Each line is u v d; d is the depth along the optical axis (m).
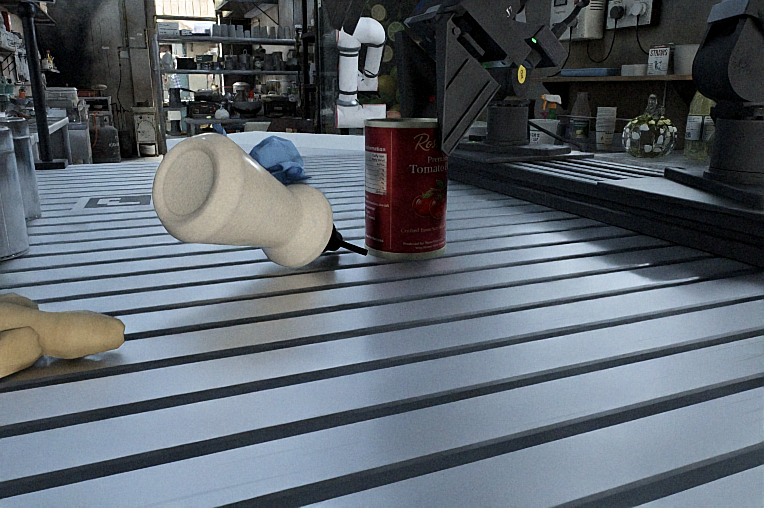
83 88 9.173
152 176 0.971
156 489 0.214
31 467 0.226
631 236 0.597
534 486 0.216
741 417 0.262
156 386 0.288
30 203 0.644
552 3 2.836
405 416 0.262
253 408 0.268
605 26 2.695
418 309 0.389
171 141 1.921
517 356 0.321
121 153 9.269
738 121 0.539
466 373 0.302
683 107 2.359
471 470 0.225
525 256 0.513
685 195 0.539
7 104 3.802
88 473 0.228
